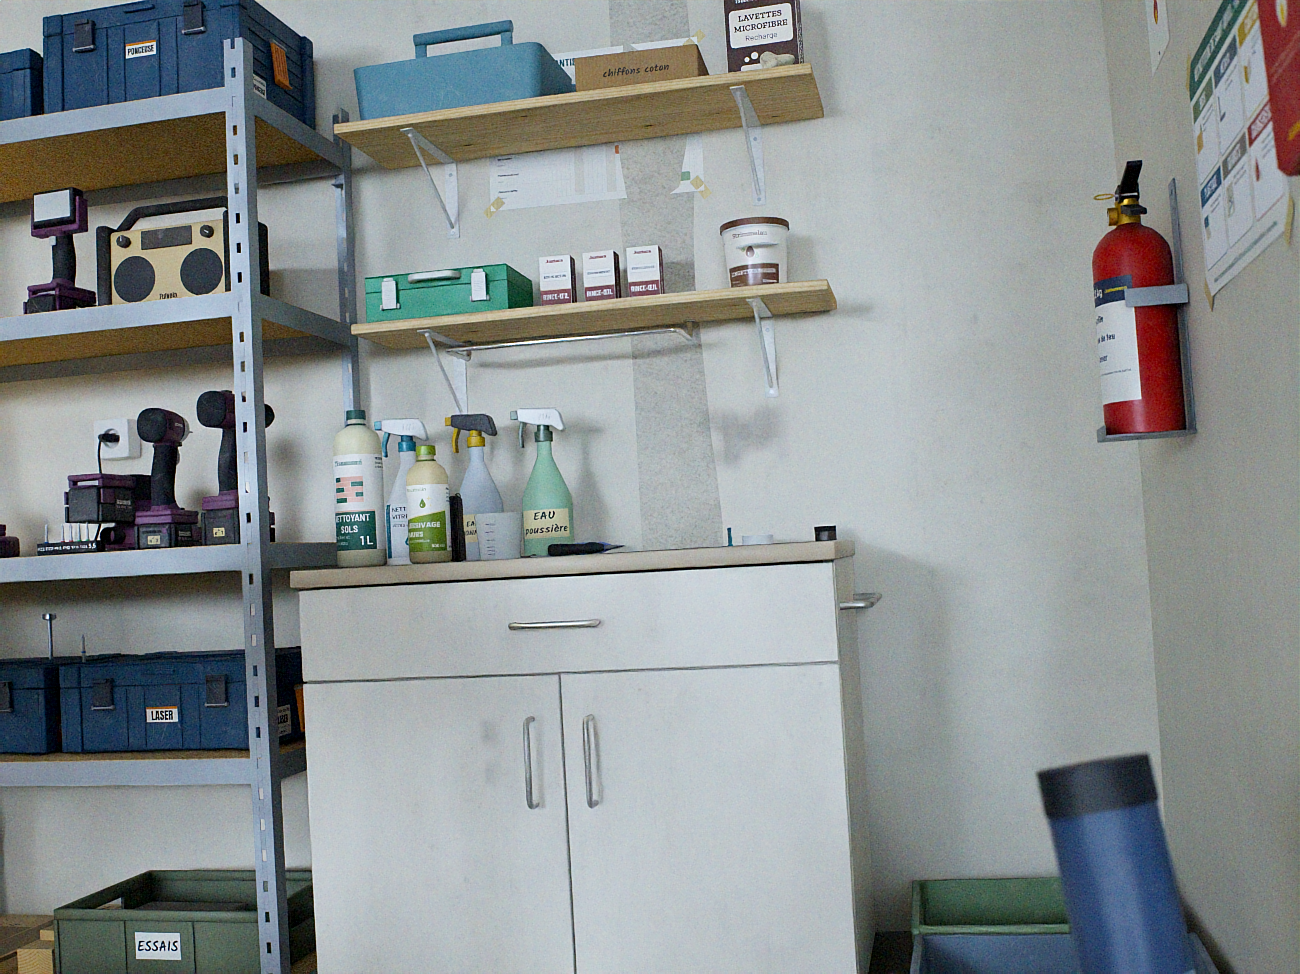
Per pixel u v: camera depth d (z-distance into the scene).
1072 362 2.411
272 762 2.217
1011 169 2.446
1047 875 2.382
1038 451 2.416
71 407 2.818
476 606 2.131
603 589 2.090
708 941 2.034
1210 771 1.894
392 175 2.692
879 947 2.435
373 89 2.457
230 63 2.277
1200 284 1.744
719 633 2.051
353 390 2.632
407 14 2.700
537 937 2.088
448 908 2.120
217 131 2.485
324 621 2.182
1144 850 0.888
